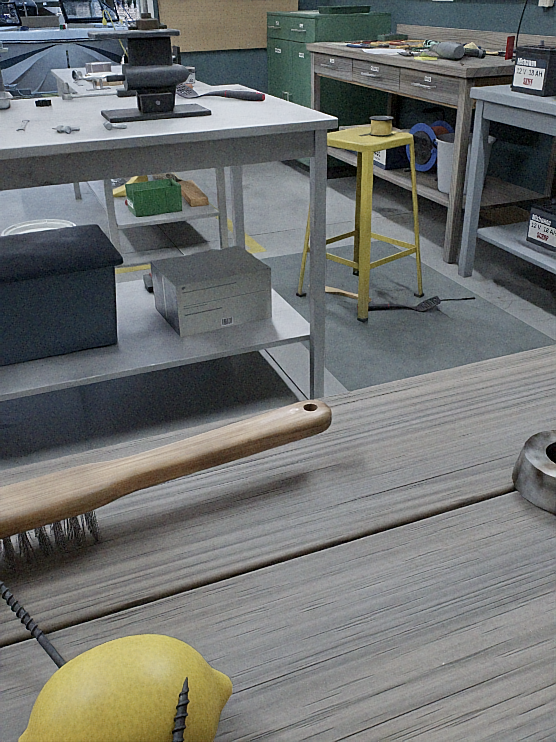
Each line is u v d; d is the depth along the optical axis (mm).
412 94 3292
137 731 234
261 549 370
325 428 413
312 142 1792
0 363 1933
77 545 375
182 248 3547
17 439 2076
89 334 1999
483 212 3910
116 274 3245
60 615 334
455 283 3076
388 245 3531
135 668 245
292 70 4650
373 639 319
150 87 1793
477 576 351
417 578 351
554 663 306
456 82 2975
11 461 1981
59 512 353
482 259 3333
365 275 2681
